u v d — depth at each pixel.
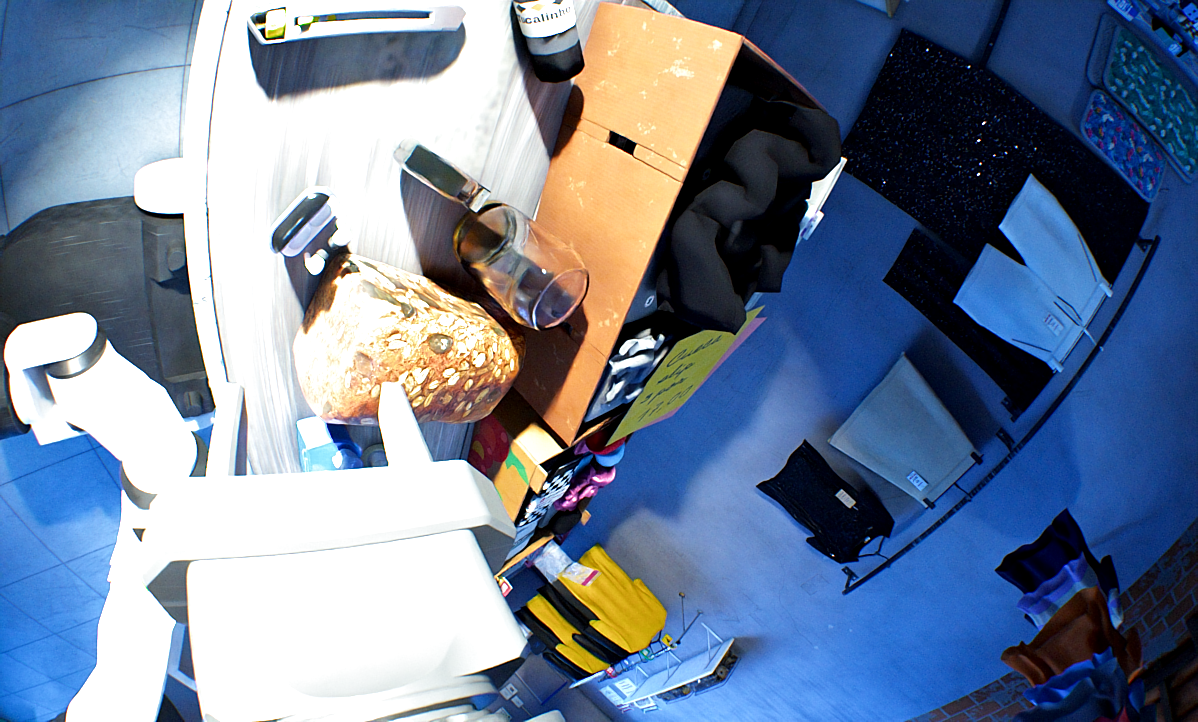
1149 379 0.583
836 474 1.484
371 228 0.340
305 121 0.229
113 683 0.114
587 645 2.220
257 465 0.385
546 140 0.419
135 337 0.474
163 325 0.508
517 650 0.085
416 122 0.301
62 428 0.298
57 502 0.438
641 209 0.386
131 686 0.128
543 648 3.322
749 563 1.961
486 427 0.675
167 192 0.395
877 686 1.548
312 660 0.060
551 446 0.645
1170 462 0.495
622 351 0.489
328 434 0.413
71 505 0.488
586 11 0.324
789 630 1.874
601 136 0.386
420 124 0.305
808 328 1.533
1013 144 0.798
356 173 0.293
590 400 0.535
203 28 0.121
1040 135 0.709
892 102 1.042
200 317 0.247
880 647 1.526
